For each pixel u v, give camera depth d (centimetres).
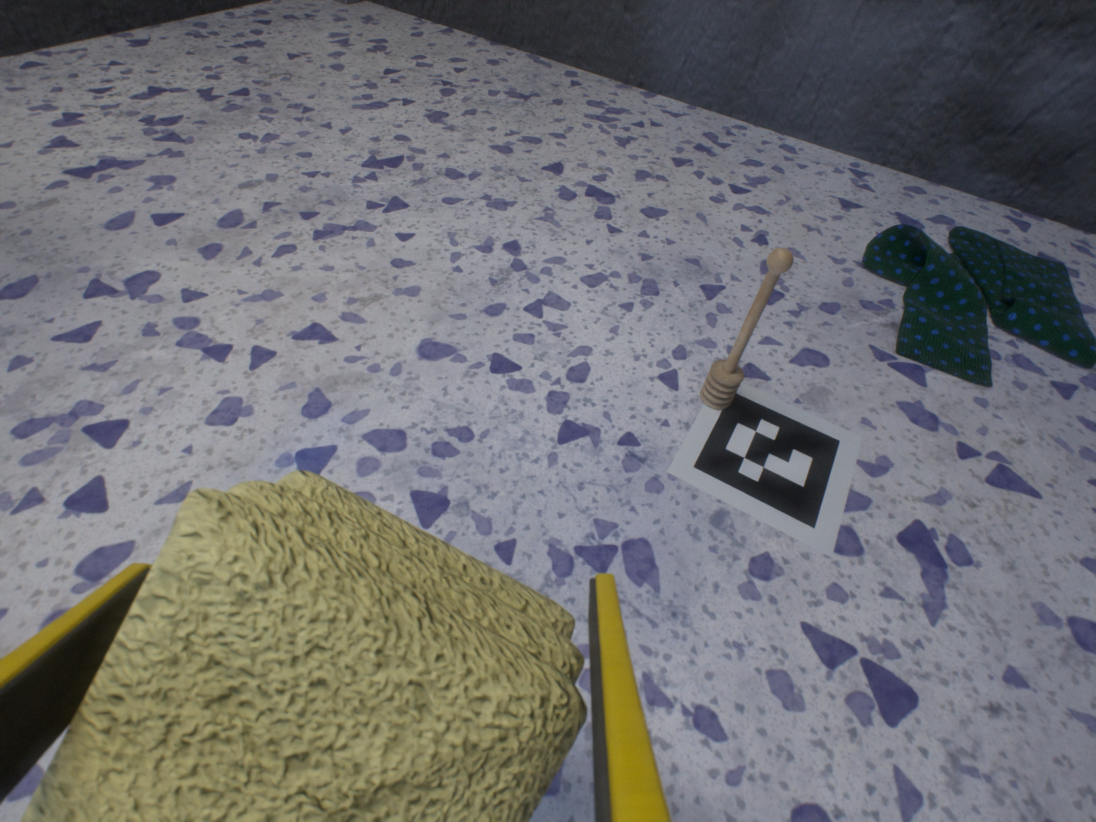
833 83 56.6
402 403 31.7
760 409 33.8
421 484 28.3
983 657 24.9
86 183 43.7
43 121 49.6
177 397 30.6
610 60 67.5
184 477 27.4
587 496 28.7
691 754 21.4
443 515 27.3
